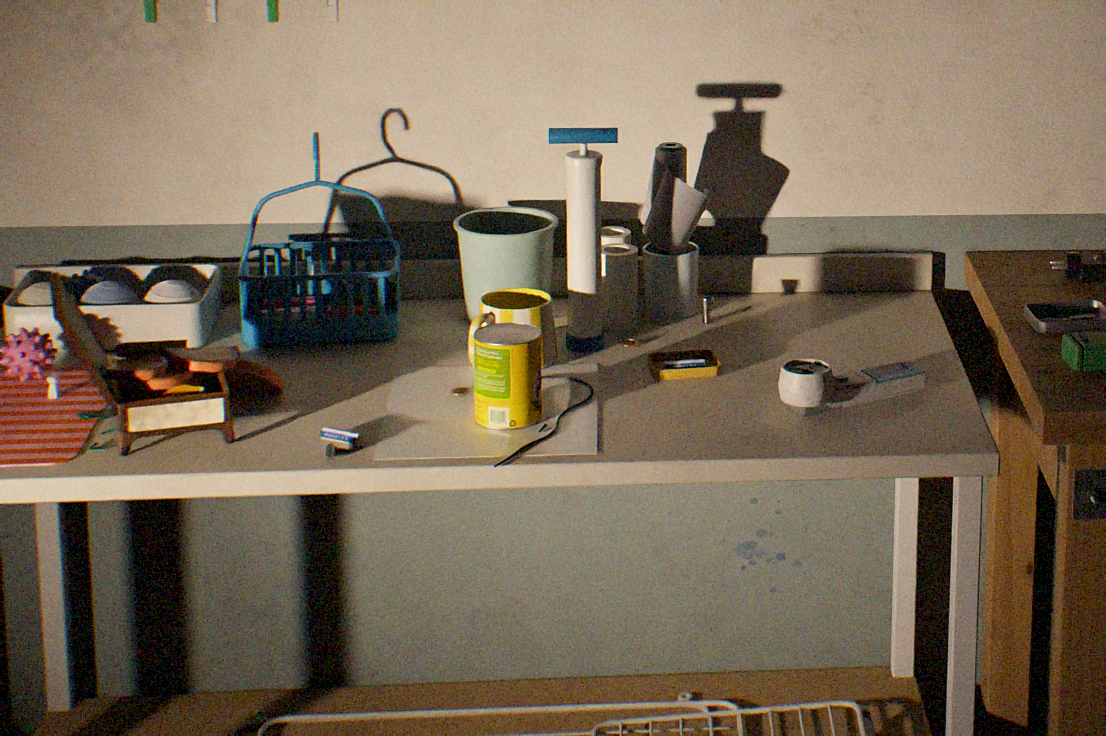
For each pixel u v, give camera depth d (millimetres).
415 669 3250
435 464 2562
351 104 3046
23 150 3012
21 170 3018
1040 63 3139
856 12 3092
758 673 3281
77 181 3030
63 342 2871
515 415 2657
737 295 3141
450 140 3072
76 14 2977
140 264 3056
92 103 3007
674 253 3019
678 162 3008
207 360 2647
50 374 2800
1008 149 3163
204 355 2662
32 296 2874
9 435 2616
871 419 2717
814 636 3308
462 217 3013
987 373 3240
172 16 2991
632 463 2580
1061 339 2850
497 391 2648
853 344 2964
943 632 3329
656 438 2647
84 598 3170
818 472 2607
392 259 3103
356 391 2770
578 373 2839
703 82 3092
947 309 3210
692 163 3118
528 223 3057
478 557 3220
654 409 2733
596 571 3246
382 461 2567
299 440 2621
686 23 3070
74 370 2815
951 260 3193
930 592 3312
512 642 3257
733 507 3246
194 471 2532
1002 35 3123
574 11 3049
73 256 3053
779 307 3097
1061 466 2722
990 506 3234
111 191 3038
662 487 3226
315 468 2545
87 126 3014
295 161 3056
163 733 3093
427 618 3234
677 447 2623
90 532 3148
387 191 3079
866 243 3173
